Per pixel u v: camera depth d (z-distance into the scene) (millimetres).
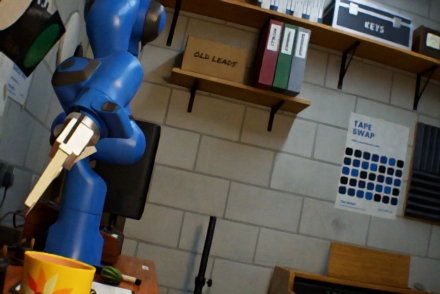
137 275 1491
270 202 3246
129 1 1252
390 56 3291
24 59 1132
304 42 2965
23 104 2044
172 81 3182
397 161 3386
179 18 3316
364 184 3336
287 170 3284
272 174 3268
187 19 3323
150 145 2395
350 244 3280
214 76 2998
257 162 3266
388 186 3356
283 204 3255
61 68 1055
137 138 1402
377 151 3375
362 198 3323
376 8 3183
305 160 3307
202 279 2746
